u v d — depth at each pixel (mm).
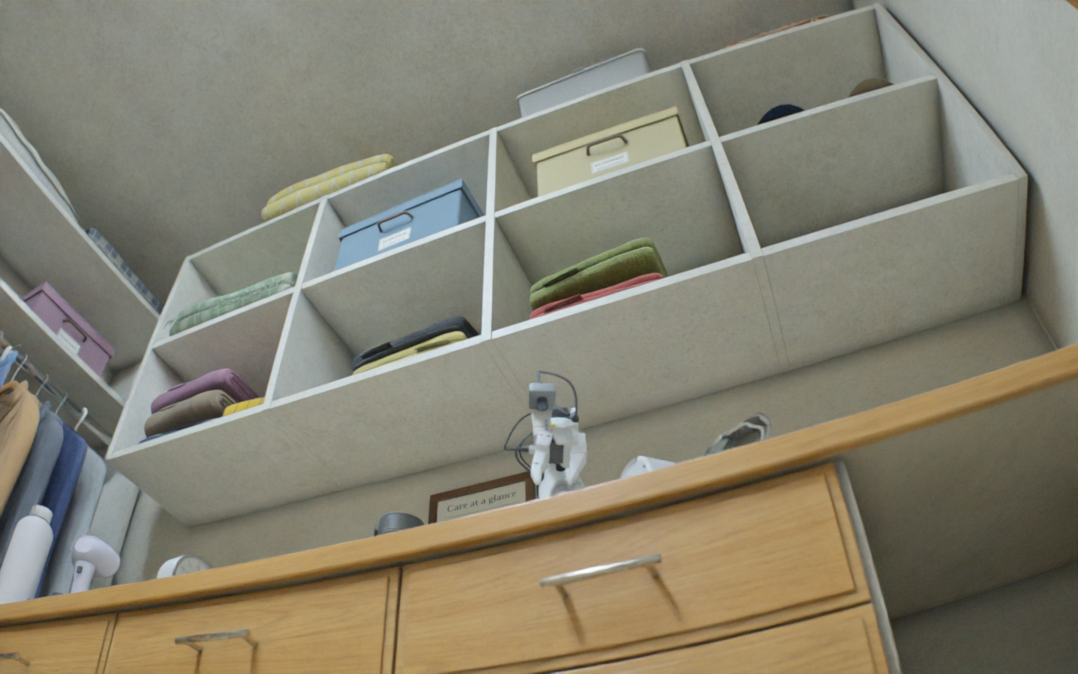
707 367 1490
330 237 2019
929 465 791
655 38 2058
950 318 1404
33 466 1596
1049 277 1224
